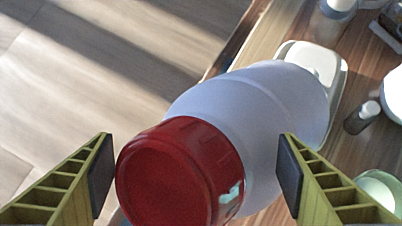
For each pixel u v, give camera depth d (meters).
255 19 0.967
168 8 1.528
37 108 1.378
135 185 0.150
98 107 1.375
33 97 1.394
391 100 0.498
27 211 0.102
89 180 0.124
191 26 1.495
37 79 1.421
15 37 1.489
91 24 1.506
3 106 1.383
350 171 0.519
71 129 1.346
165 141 0.135
